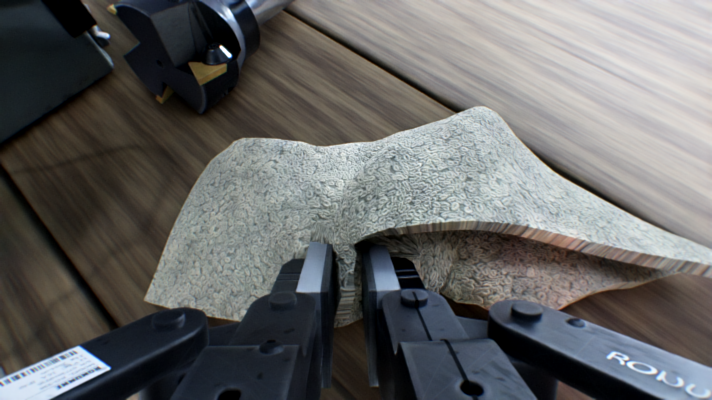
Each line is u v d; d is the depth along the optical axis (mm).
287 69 186
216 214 126
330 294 88
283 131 168
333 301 106
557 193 104
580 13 192
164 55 149
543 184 103
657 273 122
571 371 53
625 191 144
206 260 124
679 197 141
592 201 113
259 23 185
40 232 153
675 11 189
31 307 136
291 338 59
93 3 223
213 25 154
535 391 61
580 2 196
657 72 171
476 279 107
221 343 67
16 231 151
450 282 110
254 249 117
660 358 52
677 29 183
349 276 101
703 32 181
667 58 174
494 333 64
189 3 143
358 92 176
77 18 156
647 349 55
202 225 129
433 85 175
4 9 142
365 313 95
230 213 124
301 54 191
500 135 108
